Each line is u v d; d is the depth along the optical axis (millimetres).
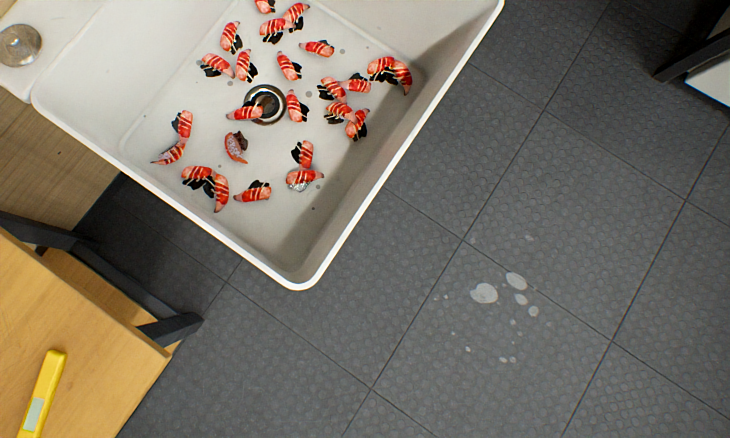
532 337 1541
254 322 1531
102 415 639
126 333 660
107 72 901
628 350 1539
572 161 1663
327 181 1067
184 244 1576
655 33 1771
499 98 1705
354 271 1570
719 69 1575
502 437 1478
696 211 1637
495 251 1594
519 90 1713
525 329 1545
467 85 1712
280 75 1117
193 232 1584
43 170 1172
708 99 1722
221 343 1516
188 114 1068
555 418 1493
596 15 1781
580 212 1627
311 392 1493
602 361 1530
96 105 930
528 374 1518
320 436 1468
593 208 1631
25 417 622
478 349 1530
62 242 1307
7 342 655
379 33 1112
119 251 1567
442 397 1498
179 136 1062
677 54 1756
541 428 1486
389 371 1510
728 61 1538
